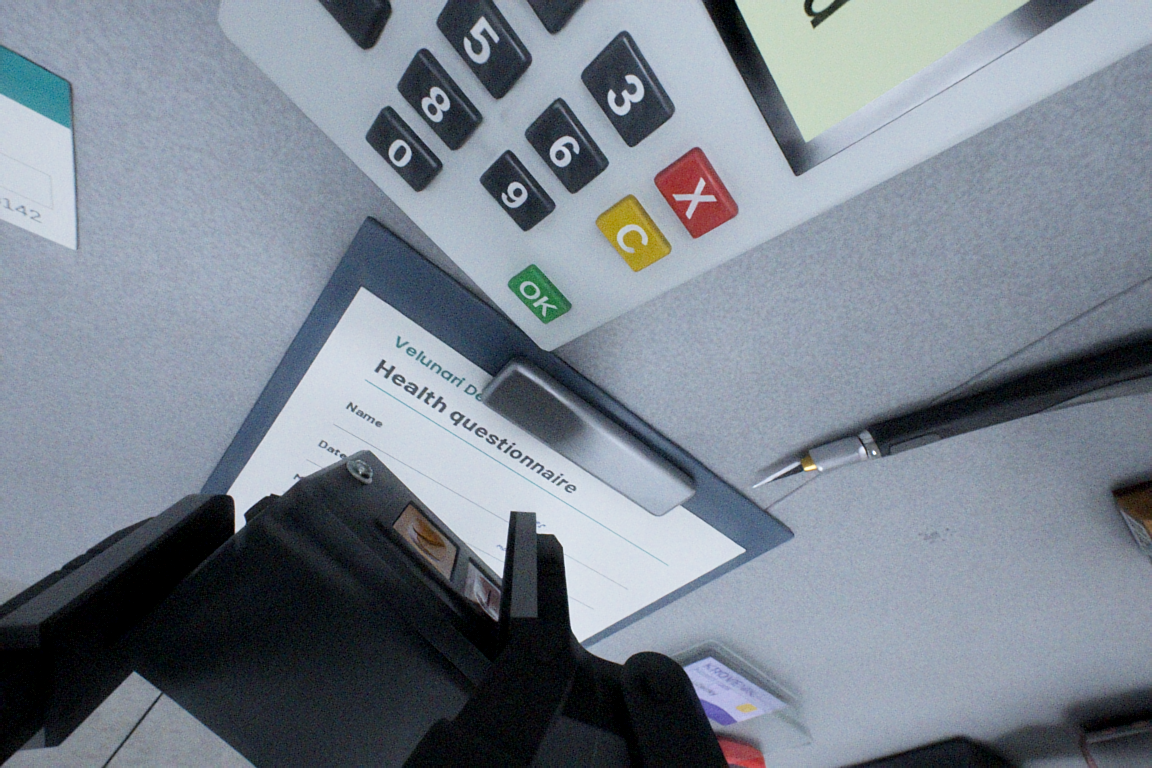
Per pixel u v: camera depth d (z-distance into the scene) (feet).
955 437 0.609
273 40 0.315
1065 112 0.408
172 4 0.390
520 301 0.416
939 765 1.086
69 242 0.503
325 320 0.535
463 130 0.309
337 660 0.284
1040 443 0.609
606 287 0.376
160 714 3.278
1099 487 0.646
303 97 0.337
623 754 0.227
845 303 0.510
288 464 0.667
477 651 0.302
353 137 0.347
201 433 0.655
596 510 0.698
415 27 0.281
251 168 0.455
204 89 0.421
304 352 0.561
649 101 0.264
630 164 0.300
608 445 0.587
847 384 0.570
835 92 0.240
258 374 0.594
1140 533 0.644
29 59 0.418
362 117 0.334
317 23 0.298
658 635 0.917
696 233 0.312
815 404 0.588
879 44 0.223
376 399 0.595
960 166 0.431
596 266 0.365
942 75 0.225
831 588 0.807
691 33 0.243
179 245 0.502
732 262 0.489
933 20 0.213
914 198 0.448
